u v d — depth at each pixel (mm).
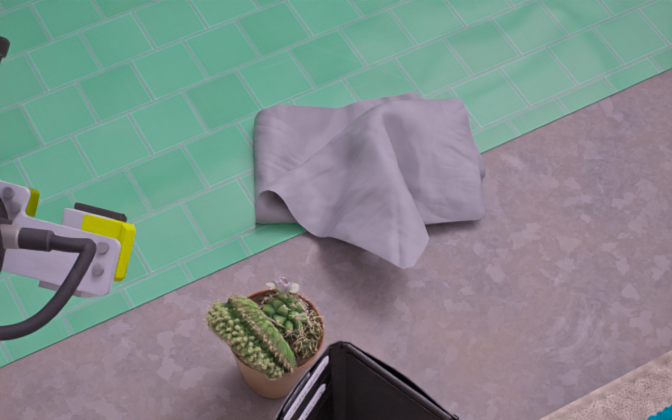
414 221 1042
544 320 1055
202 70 1172
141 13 1204
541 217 1106
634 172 1134
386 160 1064
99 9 1205
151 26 1196
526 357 1037
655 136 1155
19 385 1007
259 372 949
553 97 1171
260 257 1075
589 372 1032
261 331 940
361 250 1083
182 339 1034
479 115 1158
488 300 1063
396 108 1109
